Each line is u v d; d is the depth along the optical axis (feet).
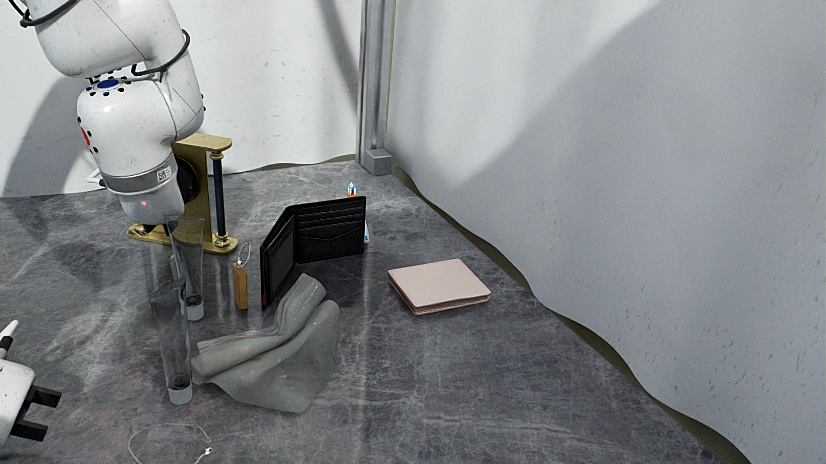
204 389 2.151
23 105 3.062
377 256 3.004
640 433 2.127
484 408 2.175
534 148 2.750
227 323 2.474
